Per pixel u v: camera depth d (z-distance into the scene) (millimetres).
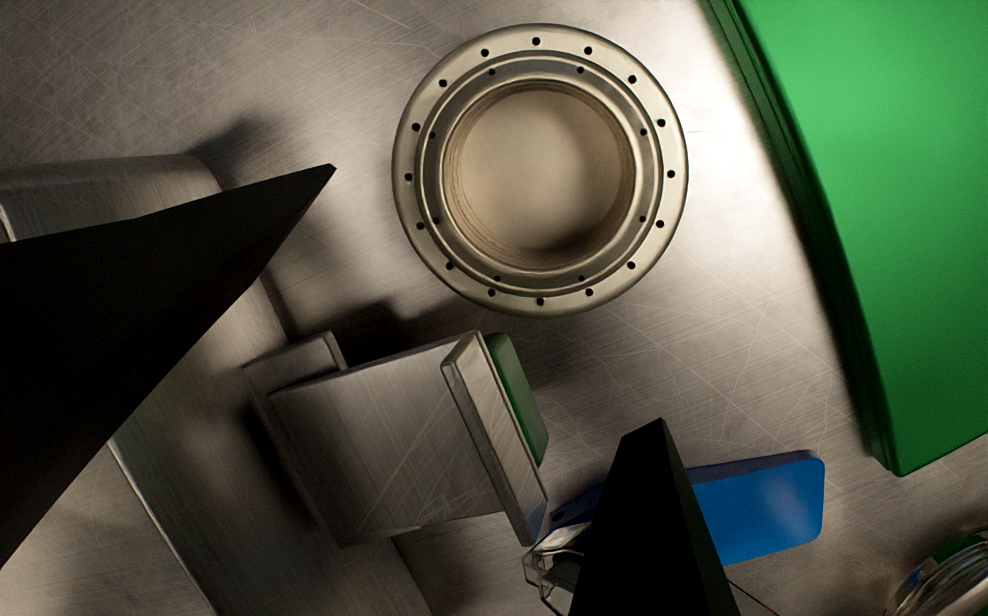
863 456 177
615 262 127
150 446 109
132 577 218
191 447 120
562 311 145
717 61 149
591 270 128
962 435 153
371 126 163
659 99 129
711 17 146
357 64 158
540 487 131
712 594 83
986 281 140
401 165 139
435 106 122
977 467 174
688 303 169
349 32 156
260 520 134
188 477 116
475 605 205
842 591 192
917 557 186
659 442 107
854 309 148
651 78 129
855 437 175
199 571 108
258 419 149
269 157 168
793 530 178
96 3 158
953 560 178
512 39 129
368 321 179
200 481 119
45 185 101
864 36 127
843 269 145
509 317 175
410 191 140
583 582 102
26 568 227
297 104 163
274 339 170
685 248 164
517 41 129
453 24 153
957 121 130
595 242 146
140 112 167
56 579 225
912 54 127
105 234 50
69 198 107
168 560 212
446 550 199
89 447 62
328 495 148
